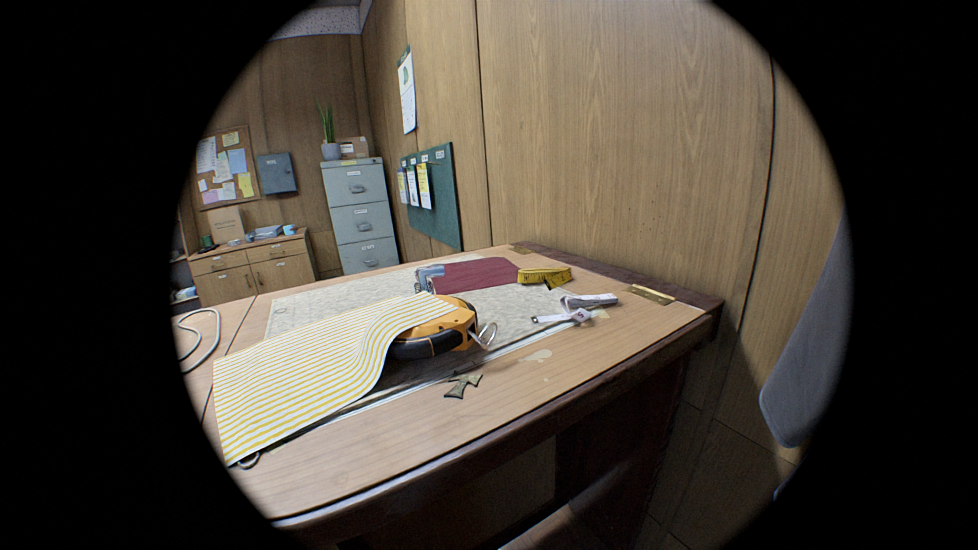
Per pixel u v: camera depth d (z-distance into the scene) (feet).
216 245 6.935
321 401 0.890
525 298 1.580
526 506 2.686
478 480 2.213
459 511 2.206
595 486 2.596
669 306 1.433
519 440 0.816
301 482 0.636
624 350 1.115
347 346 1.200
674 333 1.207
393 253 8.544
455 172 4.094
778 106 1.047
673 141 1.515
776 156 1.121
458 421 0.833
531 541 2.965
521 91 2.487
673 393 1.688
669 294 1.565
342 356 1.131
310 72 7.679
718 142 1.322
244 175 7.521
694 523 1.867
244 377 1.012
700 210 1.486
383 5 5.552
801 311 1.164
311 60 7.580
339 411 0.857
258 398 0.892
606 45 1.684
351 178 7.432
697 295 1.531
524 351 1.145
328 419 0.840
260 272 7.220
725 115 1.258
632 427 2.040
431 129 4.531
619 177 1.873
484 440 0.769
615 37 1.616
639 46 1.511
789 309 1.210
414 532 2.017
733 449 1.558
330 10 7.280
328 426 0.815
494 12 2.513
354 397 0.908
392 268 2.273
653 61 1.474
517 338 1.211
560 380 0.978
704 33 1.202
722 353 1.524
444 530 2.182
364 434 0.790
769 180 1.173
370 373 0.983
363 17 7.346
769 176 1.168
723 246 1.426
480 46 2.847
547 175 2.467
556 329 1.287
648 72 1.518
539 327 1.284
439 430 0.804
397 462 0.706
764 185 1.186
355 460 0.708
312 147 8.335
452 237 4.626
